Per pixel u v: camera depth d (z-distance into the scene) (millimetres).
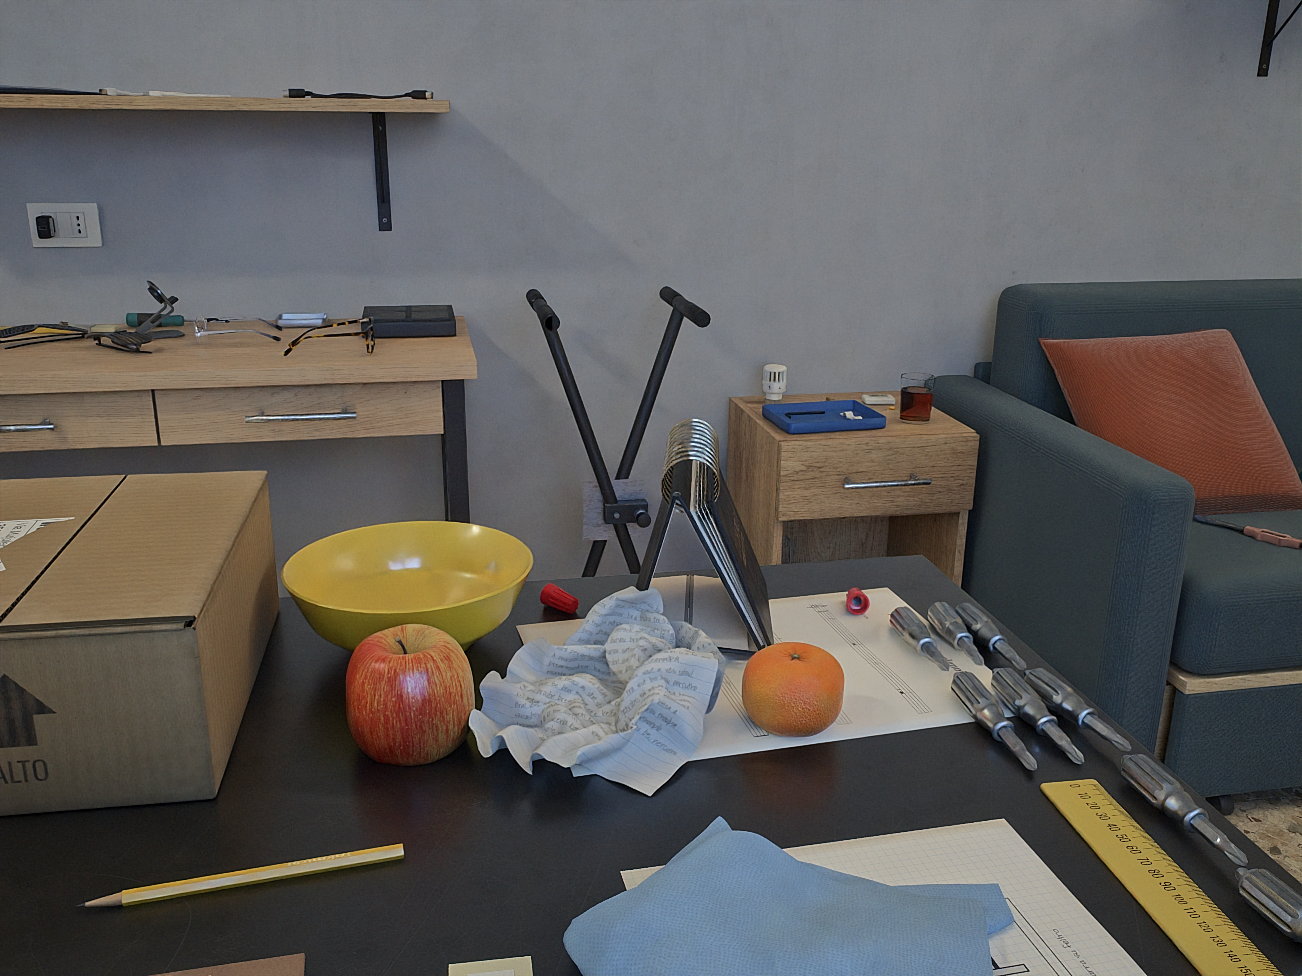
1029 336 2306
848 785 658
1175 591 1844
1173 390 2198
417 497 2394
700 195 2322
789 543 2565
